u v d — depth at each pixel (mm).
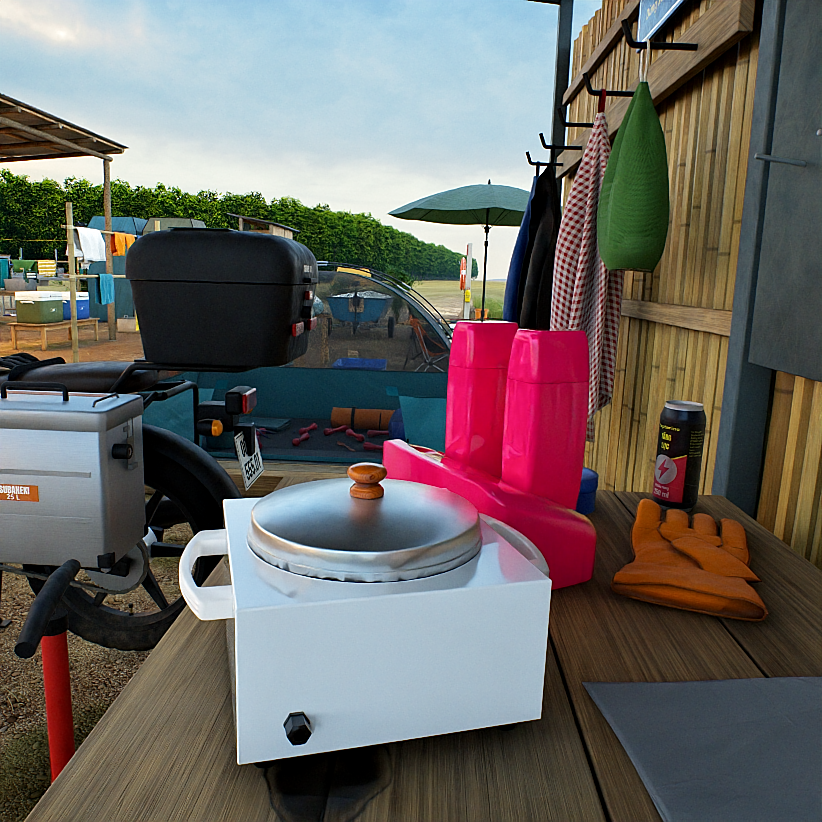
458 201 6483
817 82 808
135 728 446
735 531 783
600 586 684
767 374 1050
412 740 446
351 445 4223
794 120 860
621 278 1660
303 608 390
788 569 739
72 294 6460
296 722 392
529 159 2640
